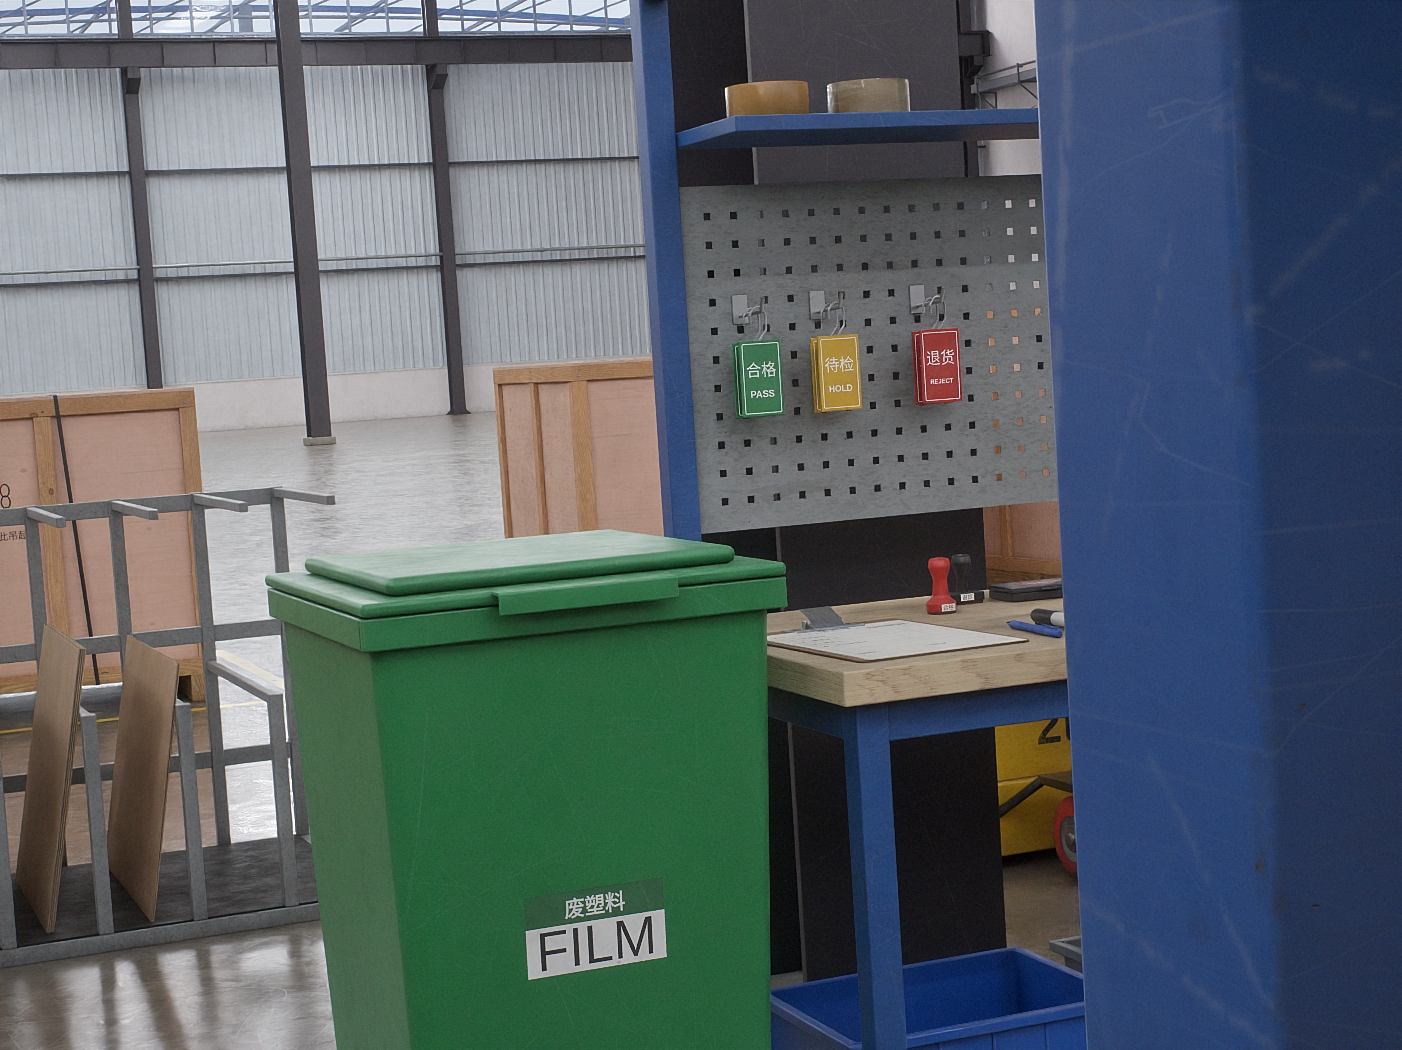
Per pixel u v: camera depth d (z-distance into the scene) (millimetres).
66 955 4848
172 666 4989
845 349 3131
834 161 3446
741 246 3134
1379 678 250
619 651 2535
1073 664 278
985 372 3281
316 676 2706
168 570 8586
